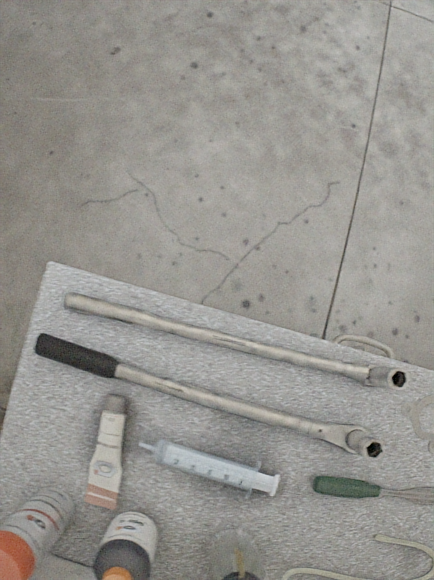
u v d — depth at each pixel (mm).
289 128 1649
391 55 1683
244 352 722
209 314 727
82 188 1626
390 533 695
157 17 1691
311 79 1668
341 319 1588
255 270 1602
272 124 1650
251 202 1623
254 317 1588
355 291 1597
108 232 1612
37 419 711
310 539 695
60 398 715
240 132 1646
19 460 705
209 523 698
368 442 613
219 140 1643
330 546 694
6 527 516
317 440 710
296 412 714
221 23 1689
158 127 1647
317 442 710
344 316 1589
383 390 717
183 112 1653
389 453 708
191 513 699
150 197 1623
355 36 1689
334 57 1678
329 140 1646
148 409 714
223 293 1595
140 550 563
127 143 1641
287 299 1594
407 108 1661
